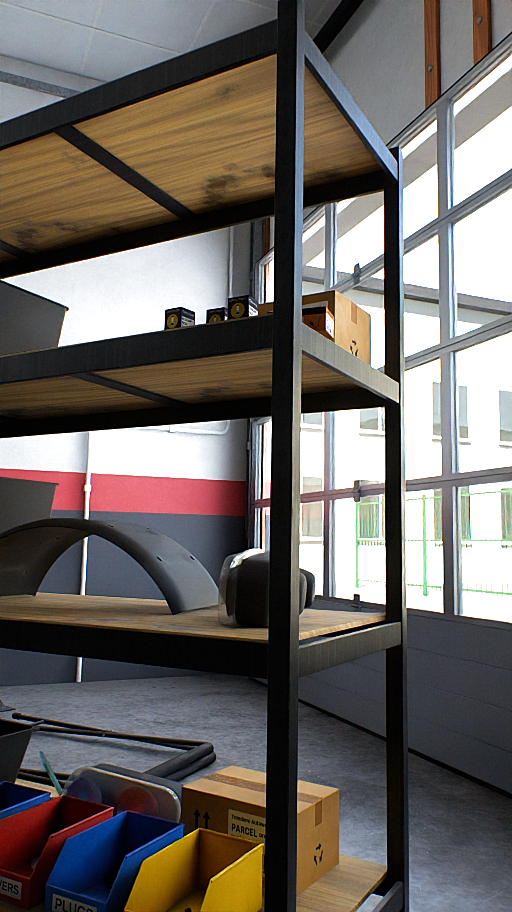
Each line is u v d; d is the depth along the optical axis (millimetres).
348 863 1645
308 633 1323
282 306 1247
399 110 3655
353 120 1537
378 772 2813
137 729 3403
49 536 1928
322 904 1455
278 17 1321
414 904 1775
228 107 1582
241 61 1356
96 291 4845
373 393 1773
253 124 1644
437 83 3335
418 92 3508
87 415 2217
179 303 5063
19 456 4543
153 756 2973
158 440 4899
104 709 3802
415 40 3562
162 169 1847
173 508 4888
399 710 1636
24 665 4423
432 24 3397
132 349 1402
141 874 1353
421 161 3718
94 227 2192
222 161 1804
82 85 4962
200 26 4473
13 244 2328
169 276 5056
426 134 3476
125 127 1665
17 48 4709
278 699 1165
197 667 1249
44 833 1652
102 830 1542
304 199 1932
